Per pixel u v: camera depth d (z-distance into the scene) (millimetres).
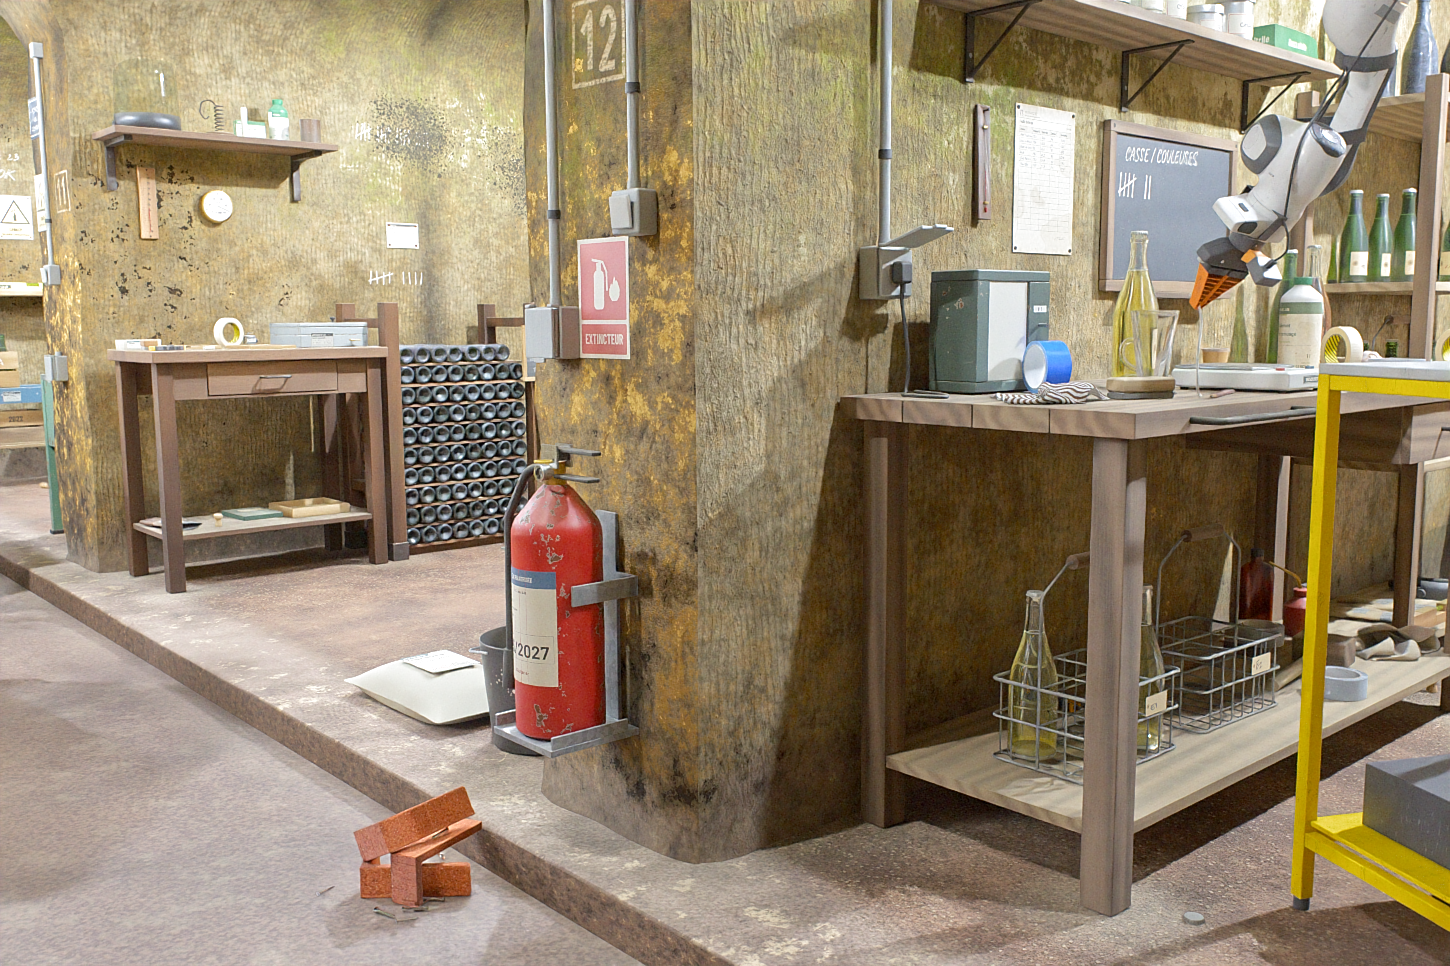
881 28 2268
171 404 4368
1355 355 2854
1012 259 2612
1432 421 2646
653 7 2074
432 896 2279
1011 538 2693
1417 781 1897
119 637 4057
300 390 4671
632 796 2315
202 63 4866
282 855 2461
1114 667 1958
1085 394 2064
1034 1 2335
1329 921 1991
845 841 2305
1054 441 2768
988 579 2652
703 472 2115
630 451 2229
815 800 2371
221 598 4355
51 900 2276
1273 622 3151
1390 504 4017
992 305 2298
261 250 5077
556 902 2219
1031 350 2348
